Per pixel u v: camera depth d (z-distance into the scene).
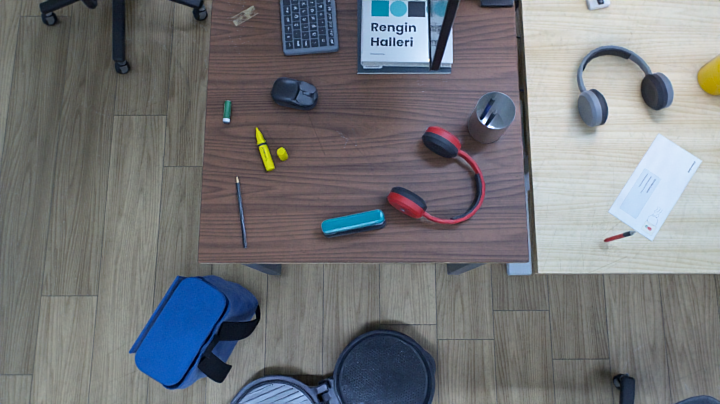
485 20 1.296
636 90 1.285
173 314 1.485
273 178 1.222
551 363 1.864
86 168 1.987
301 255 1.190
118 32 1.971
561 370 1.860
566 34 1.312
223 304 1.491
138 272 1.917
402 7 1.270
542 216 1.229
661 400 1.843
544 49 1.304
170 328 1.478
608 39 1.309
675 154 1.256
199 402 1.837
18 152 1.997
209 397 1.840
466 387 1.849
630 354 1.870
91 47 2.075
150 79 2.052
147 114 2.026
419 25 1.262
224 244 1.194
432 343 1.875
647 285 1.914
